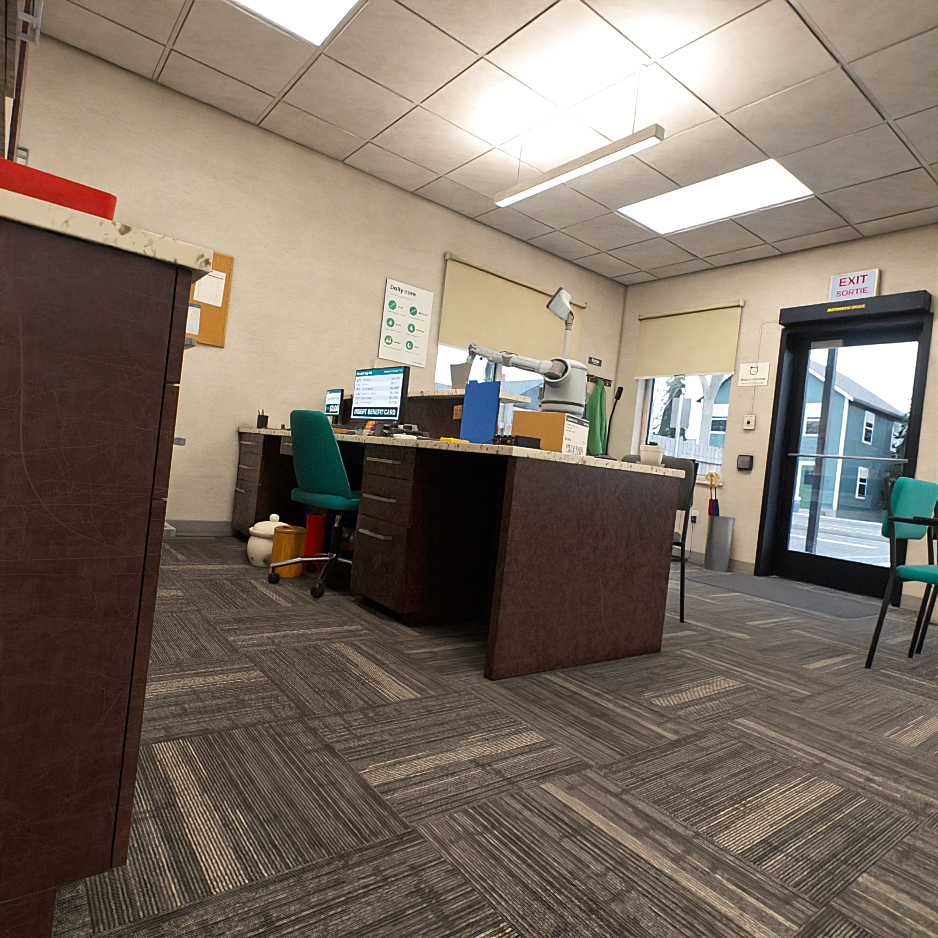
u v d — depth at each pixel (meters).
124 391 0.742
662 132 2.904
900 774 1.547
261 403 4.155
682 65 2.972
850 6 2.507
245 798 1.127
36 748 0.713
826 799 1.372
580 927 0.899
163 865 0.930
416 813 1.140
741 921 0.950
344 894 0.912
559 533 2.023
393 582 2.386
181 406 3.847
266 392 4.170
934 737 1.832
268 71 3.395
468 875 0.985
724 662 2.385
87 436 0.722
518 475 1.890
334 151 4.223
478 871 0.997
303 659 1.891
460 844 1.063
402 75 3.294
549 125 3.613
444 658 2.053
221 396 3.991
